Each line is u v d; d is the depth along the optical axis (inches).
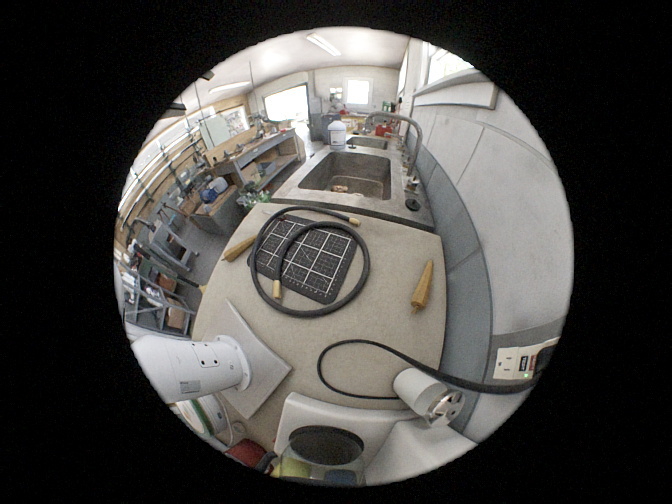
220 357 4.53
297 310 8.69
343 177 30.91
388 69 34.40
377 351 7.69
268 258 10.96
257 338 7.46
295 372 6.84
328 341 8.08
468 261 7.76
